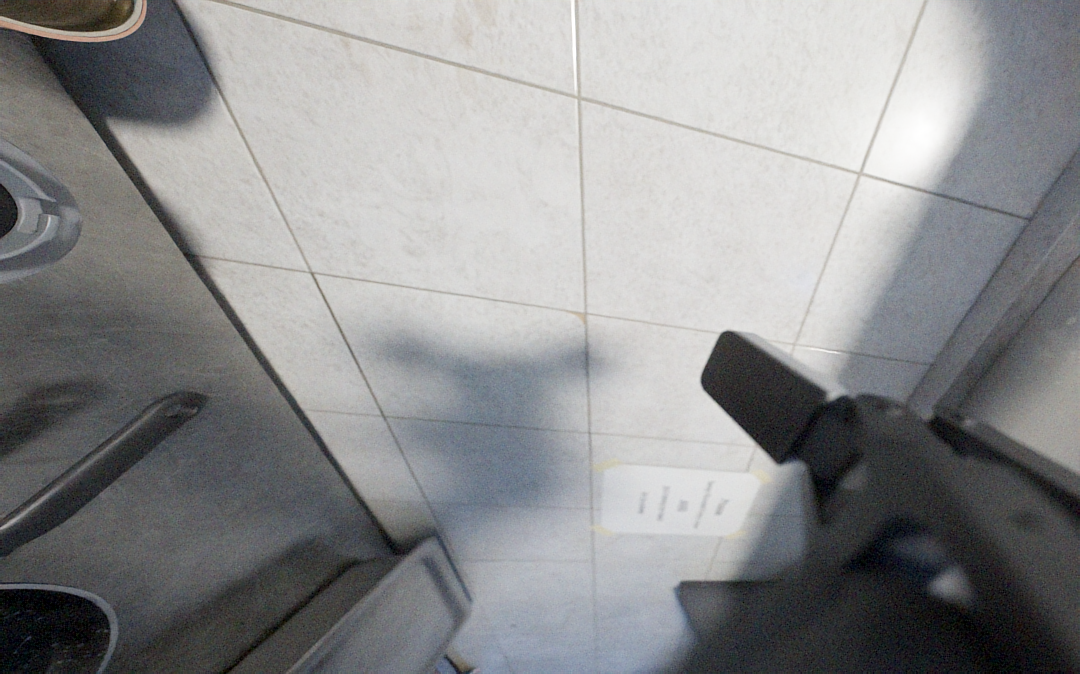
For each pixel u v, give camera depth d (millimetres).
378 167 241
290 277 278
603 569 617
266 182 241
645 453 444
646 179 260
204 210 246
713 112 240
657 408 400
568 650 845
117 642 257
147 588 266
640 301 318
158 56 200
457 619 571
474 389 360
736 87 233
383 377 341
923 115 253
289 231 260
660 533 559
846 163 267
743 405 74
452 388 356
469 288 297
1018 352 318
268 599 349
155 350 243
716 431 432
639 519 527
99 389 224
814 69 231
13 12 141
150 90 208
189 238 255
